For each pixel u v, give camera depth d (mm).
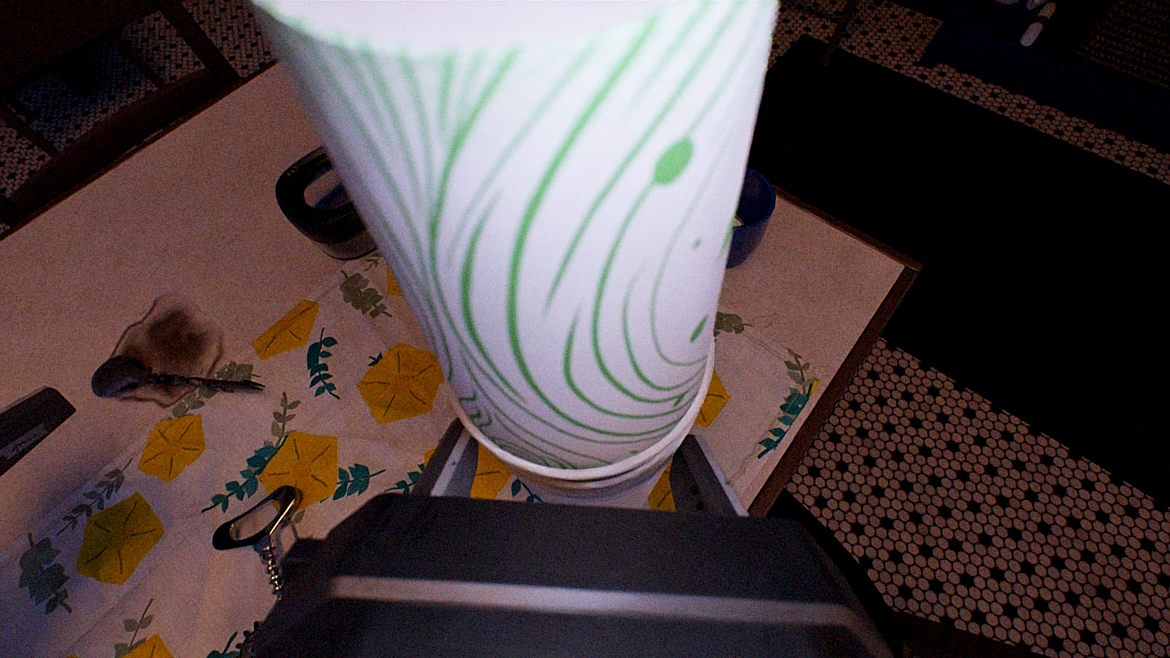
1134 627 910
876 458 1061
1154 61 1278
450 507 99
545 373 77
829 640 86
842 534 999
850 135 1462
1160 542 969
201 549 336
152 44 1807
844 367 375
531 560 88
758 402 365
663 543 95
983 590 946
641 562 90
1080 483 1022
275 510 345
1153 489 1006
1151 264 1232
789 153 1441
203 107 535
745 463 346
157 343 408
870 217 1330
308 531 338
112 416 382
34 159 1570
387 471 354
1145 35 1254
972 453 1057
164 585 327
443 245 54
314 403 379
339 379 387
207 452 365
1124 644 899
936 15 1676
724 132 50
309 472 356
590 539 95
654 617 83
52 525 347
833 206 1351
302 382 387
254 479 355
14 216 658
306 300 420
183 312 421
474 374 86
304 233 403
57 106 1678
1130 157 1389
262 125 518
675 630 81
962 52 1530
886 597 947
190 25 712
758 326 393
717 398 367
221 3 1902
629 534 97
